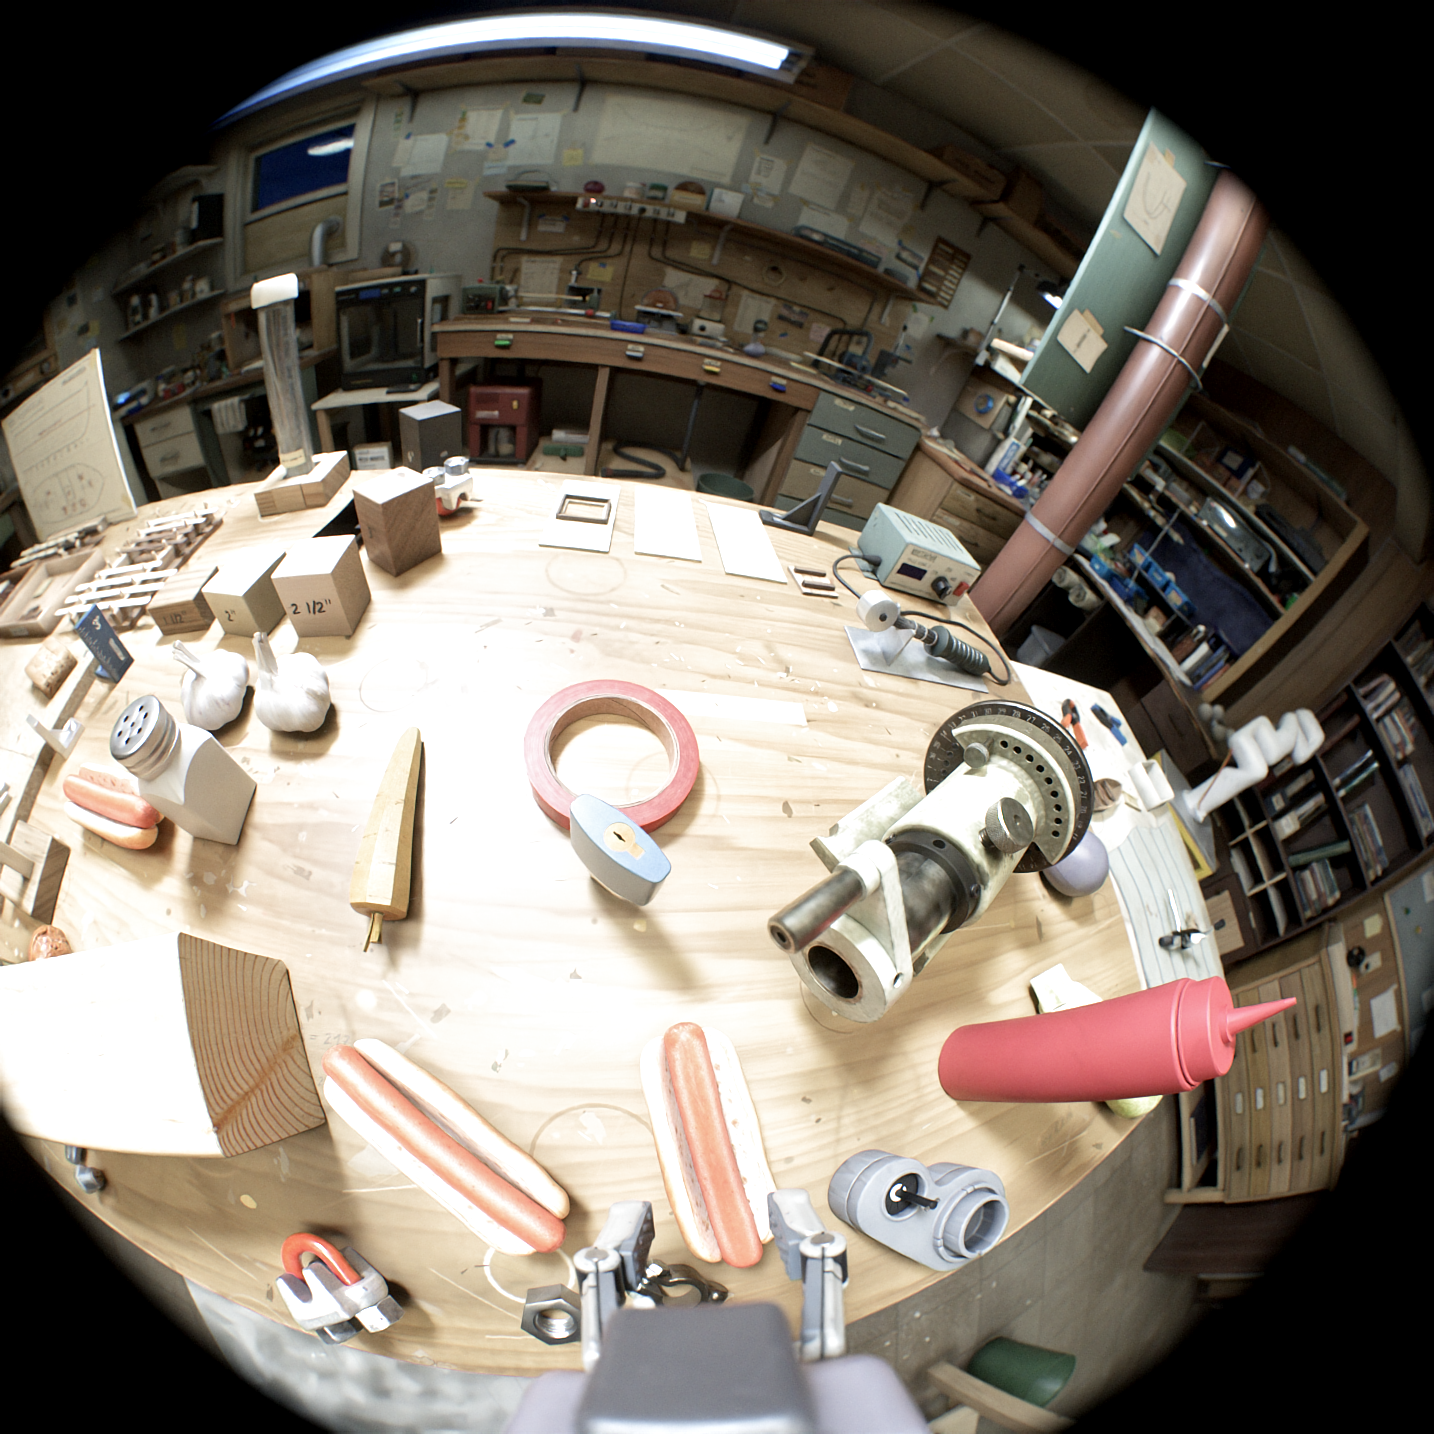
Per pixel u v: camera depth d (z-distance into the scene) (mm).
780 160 755
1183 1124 666
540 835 242
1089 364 303
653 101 502
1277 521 689
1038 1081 140
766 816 285
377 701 259
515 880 224
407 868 194
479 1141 125
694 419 1439
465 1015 177
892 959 146
